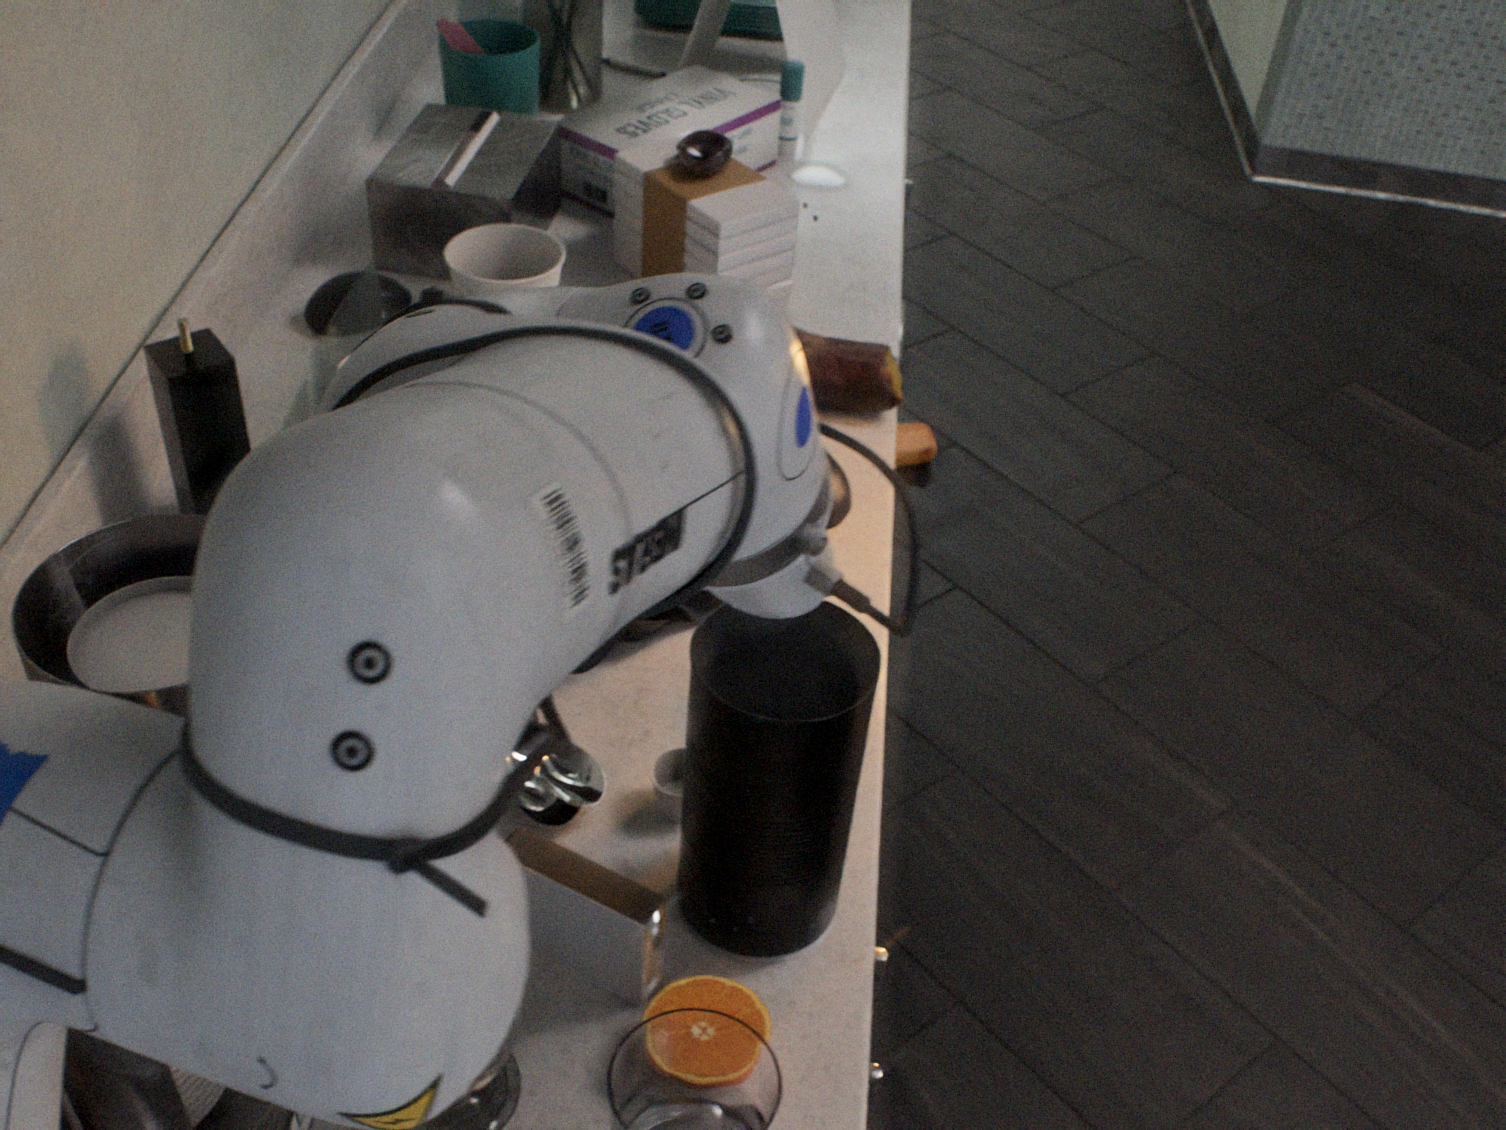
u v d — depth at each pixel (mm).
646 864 956
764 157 1617
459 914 331
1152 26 4526
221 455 1090
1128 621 2564
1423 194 3786
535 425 337
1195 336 3236
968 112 3968
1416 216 3745
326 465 292
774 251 1369
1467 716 2458
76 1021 351
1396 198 3799
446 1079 344
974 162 3755
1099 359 3141
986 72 4168
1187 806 2278
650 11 1873
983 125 3916
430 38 1800
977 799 2261
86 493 1069
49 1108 425
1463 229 3717
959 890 2139
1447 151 3703
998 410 2982
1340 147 3731
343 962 317
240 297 1312
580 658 358
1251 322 3298
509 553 303
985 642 2504
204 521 842
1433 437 3032
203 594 303
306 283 1413
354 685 292
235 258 1289
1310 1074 1961
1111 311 3284
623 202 1415
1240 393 3090
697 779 830
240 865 311
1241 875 2190
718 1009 846
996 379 3060
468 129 1456
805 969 908
